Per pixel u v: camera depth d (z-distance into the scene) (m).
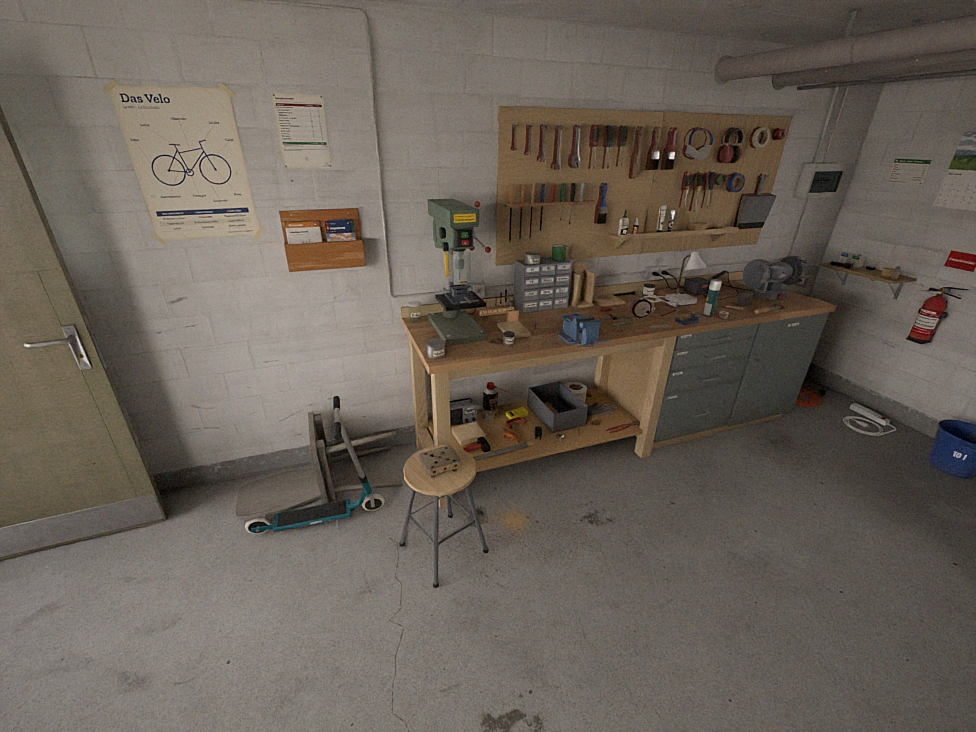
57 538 2.134
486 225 2.482
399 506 2.425
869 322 3.306
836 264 3.268
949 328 2.883
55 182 1.792
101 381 1.928
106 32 1.664
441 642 1.776
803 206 3.234
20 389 1.830
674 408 2.715
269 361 2.388
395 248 2.363
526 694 1.614
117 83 1.729
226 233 2.067
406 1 1.908
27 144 1.718
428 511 2.395
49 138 1.734
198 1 1.712
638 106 2.490
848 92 2.944
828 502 2.491
